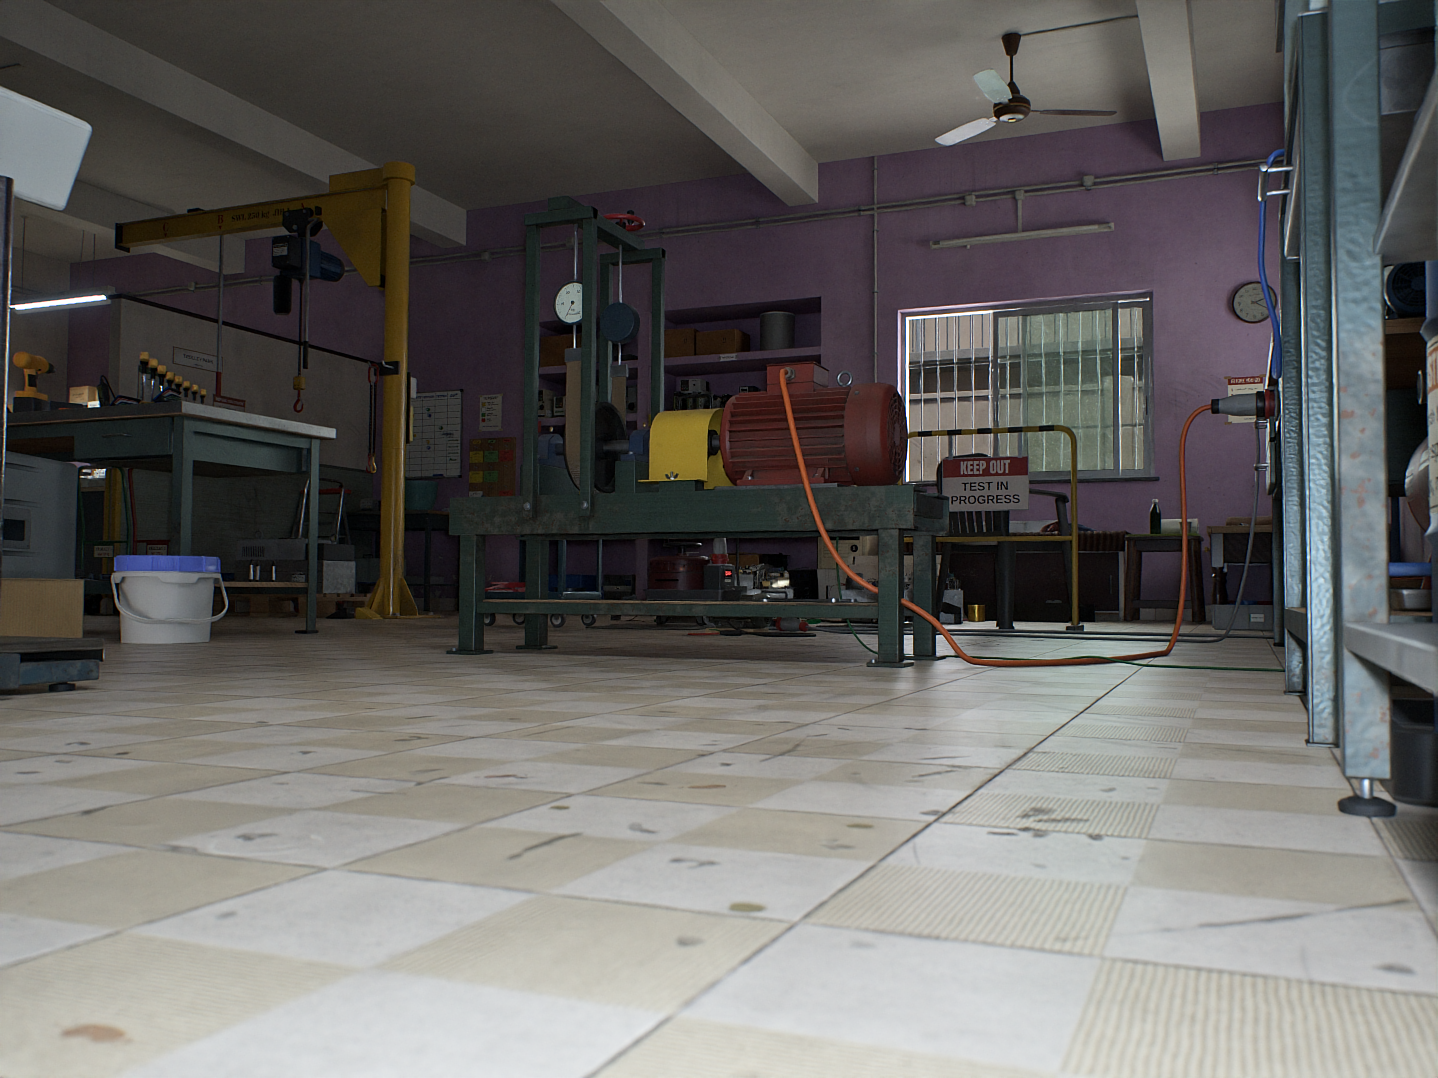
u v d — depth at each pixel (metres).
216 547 8.929
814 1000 0.517
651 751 1.316
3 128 1.859
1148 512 8.124
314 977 0.544
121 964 0.561
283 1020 0.489
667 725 1.571
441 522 9.859
